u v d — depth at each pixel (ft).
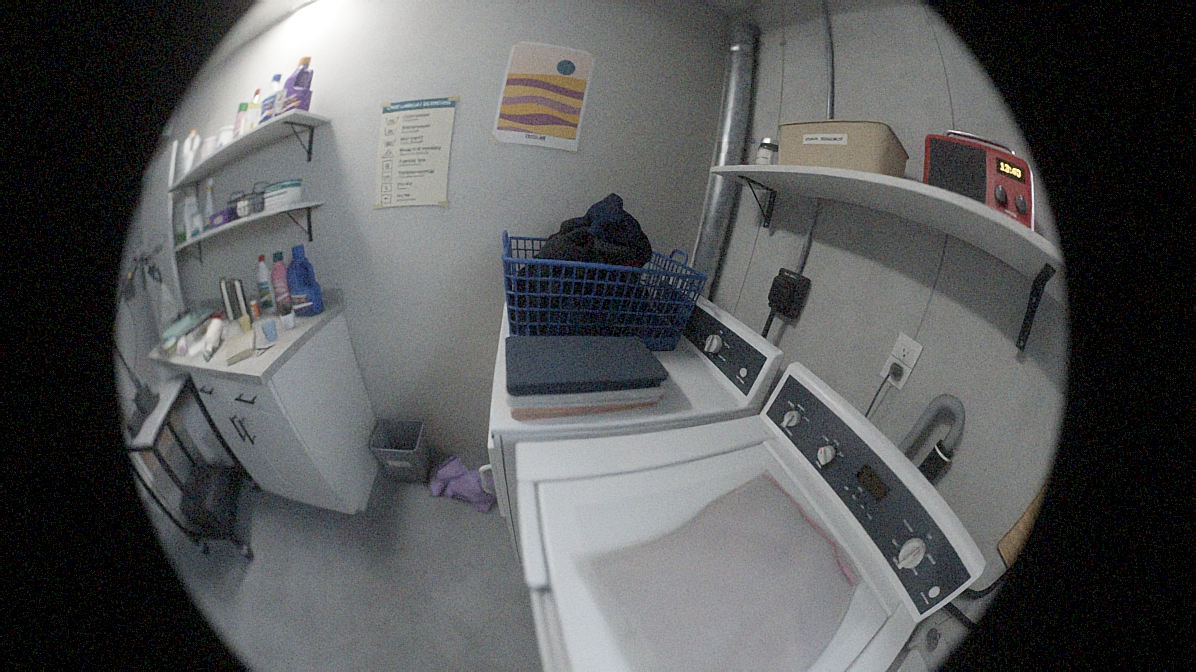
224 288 1.605
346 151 2.094
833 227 1.748
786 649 0.449
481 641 1.907
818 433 1.485
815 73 1.338
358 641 1.214
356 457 3.114
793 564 0.815
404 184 2.575
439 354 3.789
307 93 1.200
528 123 2.616
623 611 0.724
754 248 2.746
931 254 0.908
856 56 0.807
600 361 1.971
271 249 2.205
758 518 1.094
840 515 1.127
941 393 0.861
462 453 4.594
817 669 0.335
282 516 2.092
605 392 1.810
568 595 0.828
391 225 2.772
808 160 1.336
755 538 0.989
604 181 3.179
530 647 1.976
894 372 1.193
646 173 3.225
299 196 1.906
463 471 3.731
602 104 2.661
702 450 1.670
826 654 0.387
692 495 1.350
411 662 1.311
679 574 0.850
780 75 1.753
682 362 2.715
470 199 2.915
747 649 0.519
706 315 2.809
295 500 2.477
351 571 2.059
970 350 0.646
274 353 1.682
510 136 2.650
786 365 2.364
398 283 3.147
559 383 1.676
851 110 1.183
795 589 0.710
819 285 1.973
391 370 3.700
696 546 0.990
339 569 1.983
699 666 0.504
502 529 3.473
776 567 0.818
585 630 0.695
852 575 0.703
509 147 2.719
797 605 0.635
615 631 0.697
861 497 1.041
